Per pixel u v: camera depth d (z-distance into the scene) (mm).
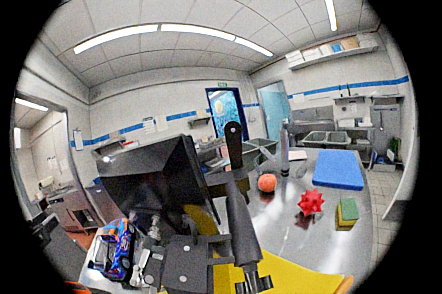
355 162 222
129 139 1607
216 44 1512
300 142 2299
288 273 69
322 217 162
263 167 653
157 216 137
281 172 523
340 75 891
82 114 875
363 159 603
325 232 111
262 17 798
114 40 574
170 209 139
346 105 997
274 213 285
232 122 255
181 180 137
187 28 917
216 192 252
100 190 821
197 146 1837
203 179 230
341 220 94
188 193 145
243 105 2901
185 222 115
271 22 870
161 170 119
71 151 549
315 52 1047
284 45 1473
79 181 586
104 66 871
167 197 131
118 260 83
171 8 536
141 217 143
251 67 2723
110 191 134
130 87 1514
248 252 79
